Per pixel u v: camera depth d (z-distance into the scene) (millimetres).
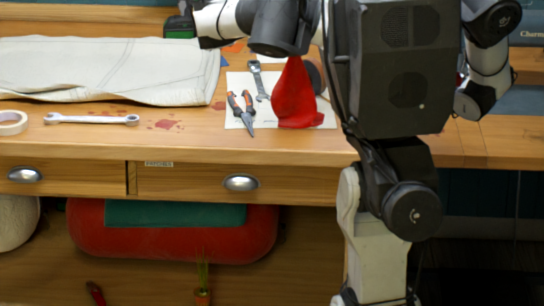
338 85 2310
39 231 3708
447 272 3524
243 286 3428
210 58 3447
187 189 3026
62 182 3044
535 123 3084
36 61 3433
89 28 3703
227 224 3351
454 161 2929
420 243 3964
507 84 2508
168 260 3510
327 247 3622
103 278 3466
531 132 3036
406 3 2186
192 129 3049
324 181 2990
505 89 2510
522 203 3926
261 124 3072
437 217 2237
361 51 2186
